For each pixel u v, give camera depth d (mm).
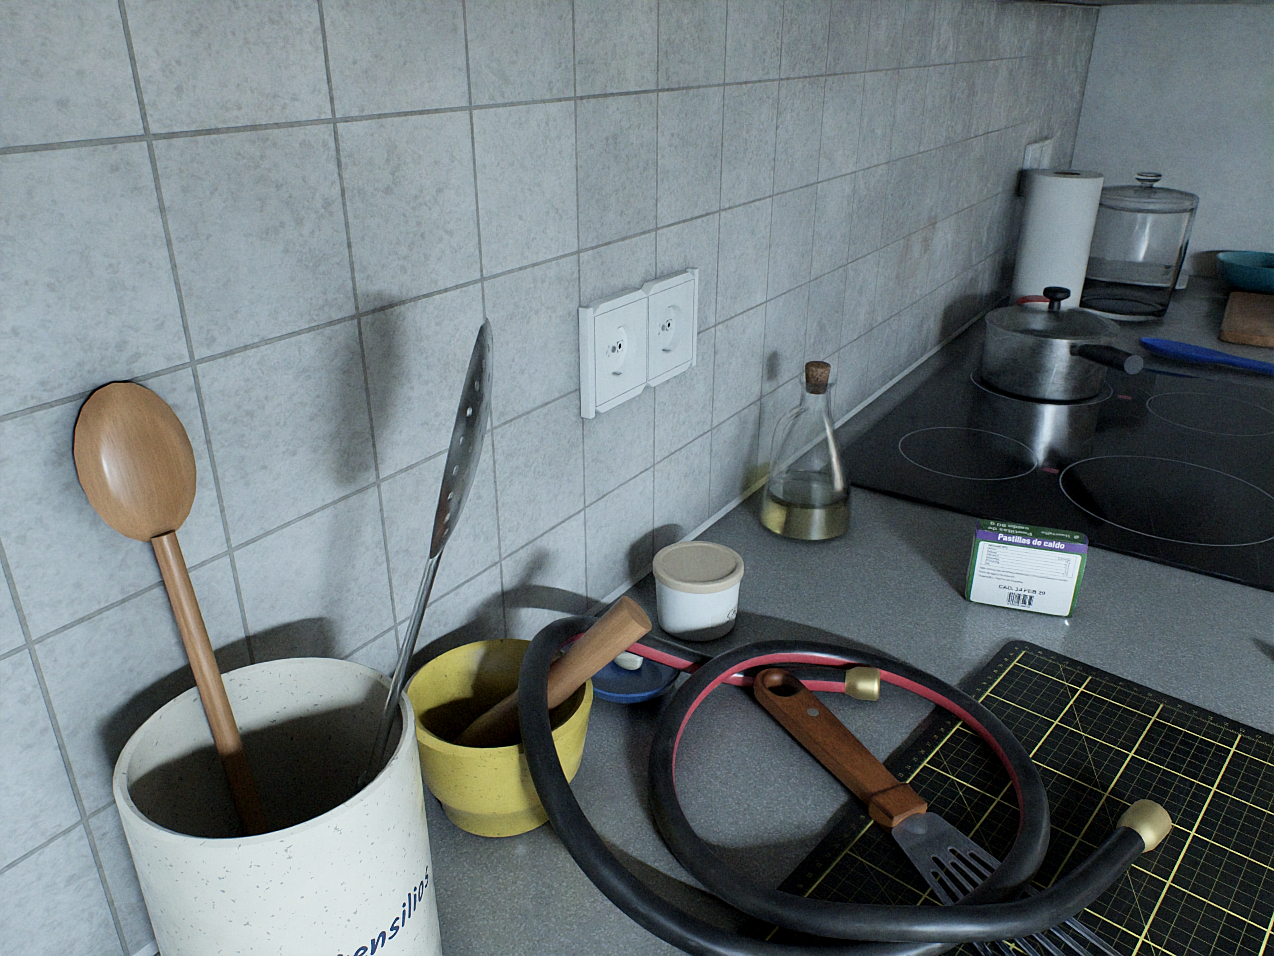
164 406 436
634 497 830
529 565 724
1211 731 676
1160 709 697
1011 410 1231
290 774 506
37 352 398
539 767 523
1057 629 796
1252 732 675
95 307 414
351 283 524
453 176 568
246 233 465
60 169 389
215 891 383
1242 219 1852
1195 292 1803
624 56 675
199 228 444
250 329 479
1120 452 1111
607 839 590
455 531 644
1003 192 1591
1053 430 1171
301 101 473
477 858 576
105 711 462
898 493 1014
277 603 534
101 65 393
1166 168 1891
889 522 966
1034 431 1168
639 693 712
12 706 425
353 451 554
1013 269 1775
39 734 438
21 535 410
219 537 493
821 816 607
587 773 641
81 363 414
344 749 502
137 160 414
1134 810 578
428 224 560
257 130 457
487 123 580
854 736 645
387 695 466
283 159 472
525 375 667
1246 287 1754
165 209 429
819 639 782
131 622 463
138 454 421
